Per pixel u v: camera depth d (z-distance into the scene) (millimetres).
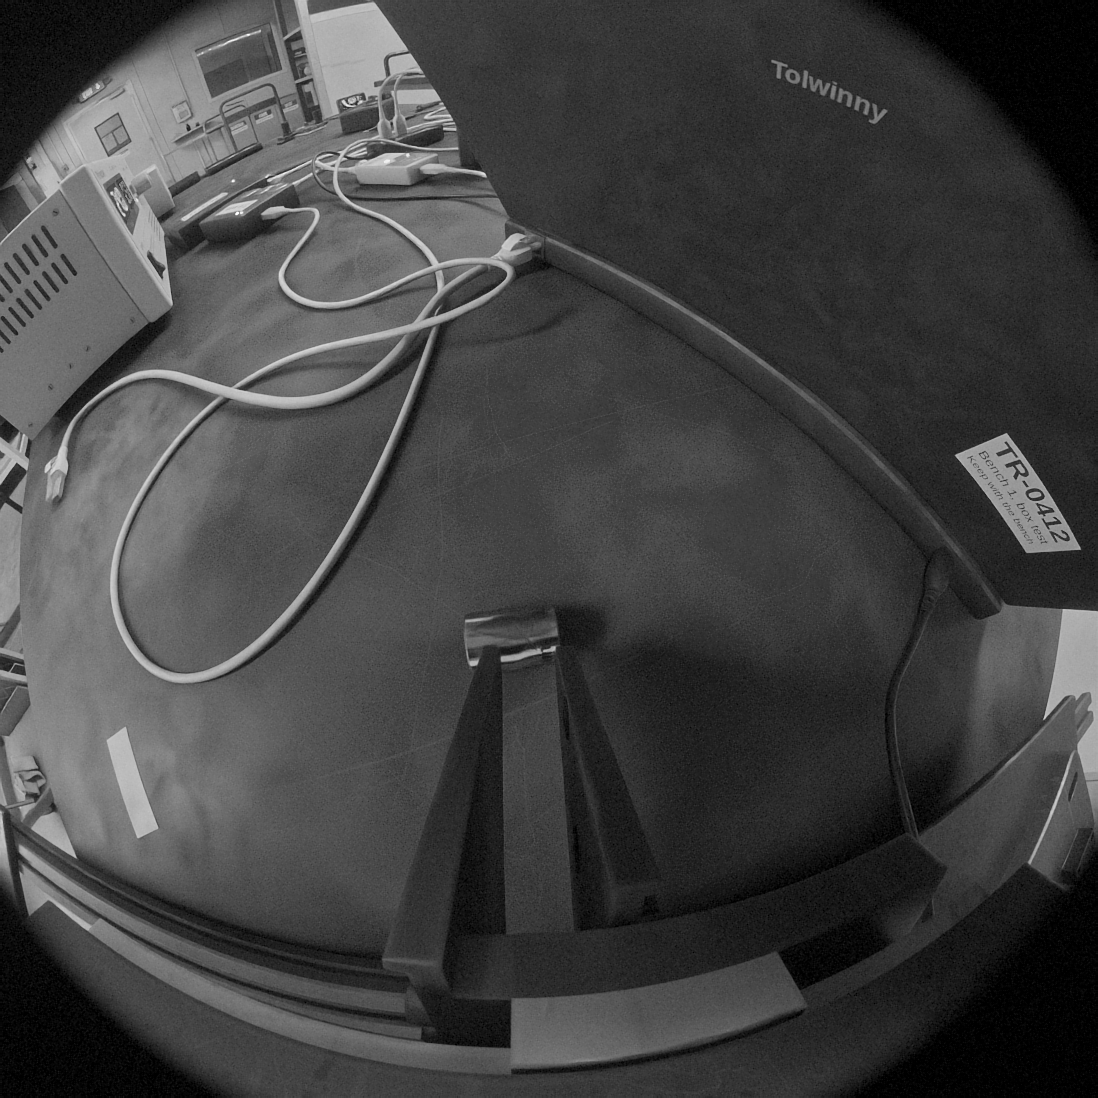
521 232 196
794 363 137
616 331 181
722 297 138
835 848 93
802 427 154
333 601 129
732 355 159
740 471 150
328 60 1076
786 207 76
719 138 69
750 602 129
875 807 97
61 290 120
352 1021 57
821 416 142
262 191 256
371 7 878
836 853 92
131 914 59
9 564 907
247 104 2706
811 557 135
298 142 469
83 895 56
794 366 138
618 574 133
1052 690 282
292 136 521
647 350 176
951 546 117
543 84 82
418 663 122
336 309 194
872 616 126
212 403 164
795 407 150
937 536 122
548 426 157
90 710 106
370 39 1078
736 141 66
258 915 83
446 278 202
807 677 118
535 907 92
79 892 55
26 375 130
